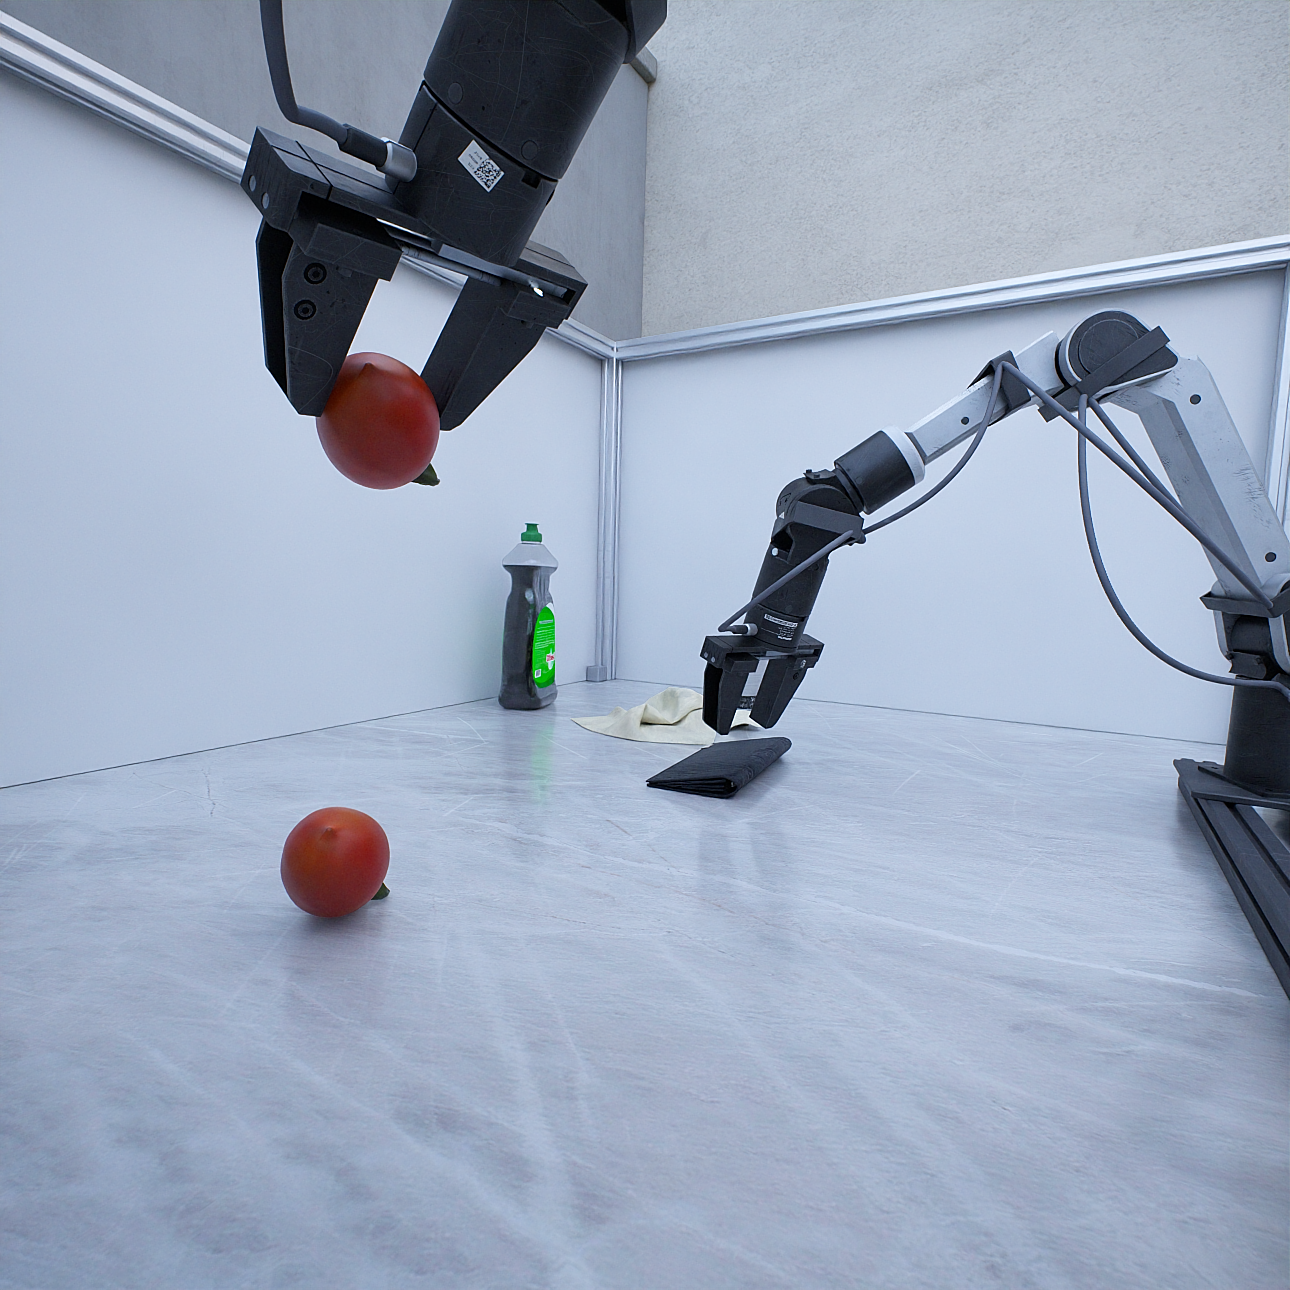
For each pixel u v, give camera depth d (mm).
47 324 637
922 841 565
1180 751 912
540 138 263
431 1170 241
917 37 1223
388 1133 257
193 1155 245
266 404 811
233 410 781
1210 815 572
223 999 333
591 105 267
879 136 1264
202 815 578
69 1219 220
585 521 1349
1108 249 1106
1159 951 402
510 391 1150
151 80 741
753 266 1397
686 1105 275
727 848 539
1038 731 1015
